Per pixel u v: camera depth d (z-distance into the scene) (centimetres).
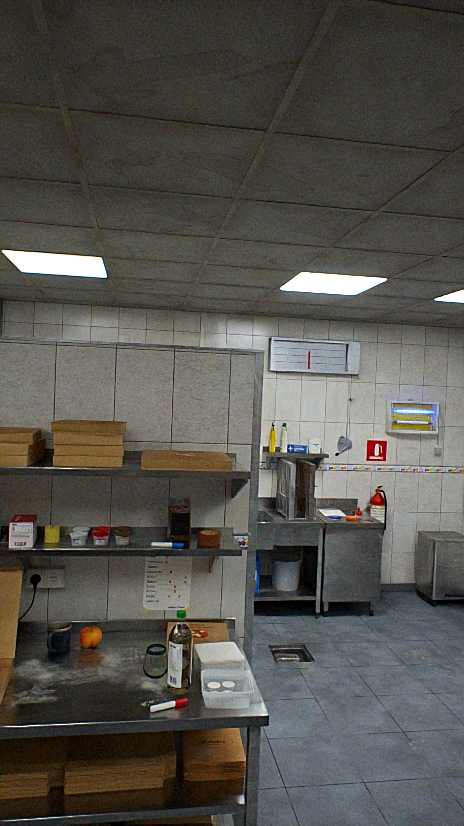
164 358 257.9
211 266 357.0
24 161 203.7
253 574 266.6
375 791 287.0
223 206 243.5
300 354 563.8
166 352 258.0
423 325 585.6
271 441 551.3
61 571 249.2
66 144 188.2
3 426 248.4
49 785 196.7
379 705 368.7
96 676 213.2
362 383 580.1
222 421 262.6
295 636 470.8
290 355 562.3
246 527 265.7
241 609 266.5
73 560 254.4
